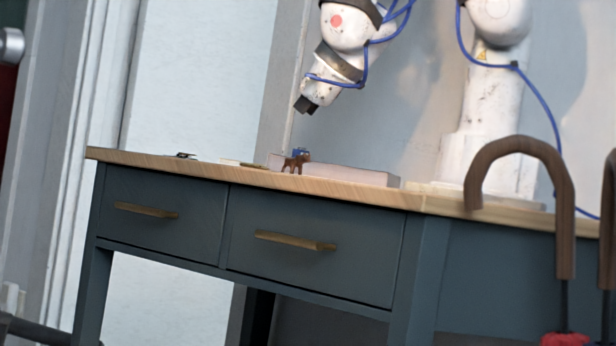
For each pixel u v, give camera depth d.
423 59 2.826
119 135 4.231
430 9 2.826
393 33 2.440
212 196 2.577
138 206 2.706
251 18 4.120
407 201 2.109
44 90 4.188
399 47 2.890
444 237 2.119
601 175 2.417
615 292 2.265
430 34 2.817
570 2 2.521
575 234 2.193
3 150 4.640
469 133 2.385
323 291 2.281
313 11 3.145
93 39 3.991
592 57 2.464
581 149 2.460
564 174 2.024
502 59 2.375
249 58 4.128
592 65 2.462
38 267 4.050
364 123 2.954
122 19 4.019
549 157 2.024
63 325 4.008
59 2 4.175
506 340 2.552
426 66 2.816
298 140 3.135
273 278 2.396
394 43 2.905
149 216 2.749
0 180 4.650
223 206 2.544
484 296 2.168
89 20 3.995
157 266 4.067
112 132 4.034
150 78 4.014
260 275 2.427
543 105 2.335
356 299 2.211
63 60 4.072
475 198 2.055
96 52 3.997
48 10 4.228
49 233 4.019
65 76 4.051
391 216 2.166
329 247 2.263
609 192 1.957
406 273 2.123
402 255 2.135
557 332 2.069
